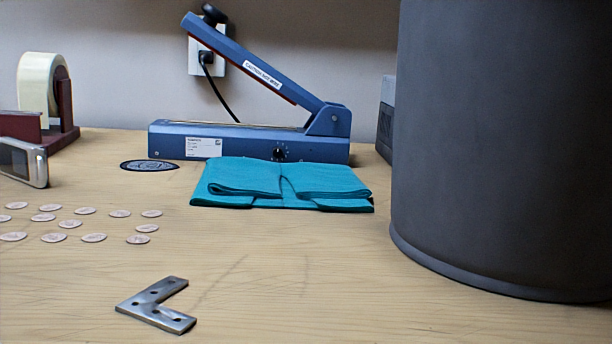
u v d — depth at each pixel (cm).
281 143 80.1
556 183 38.6
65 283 39.2
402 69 47.5
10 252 43.8
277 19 98.9
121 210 55.5
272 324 35.7
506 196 40.1
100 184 64.5
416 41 44.2
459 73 40.3
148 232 50.2
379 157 92.7
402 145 48.2
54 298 37.0
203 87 101.3
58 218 52.2
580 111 36.7
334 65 102.2
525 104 37.7
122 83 99.9
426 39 42.8
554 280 41.2
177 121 81.1
